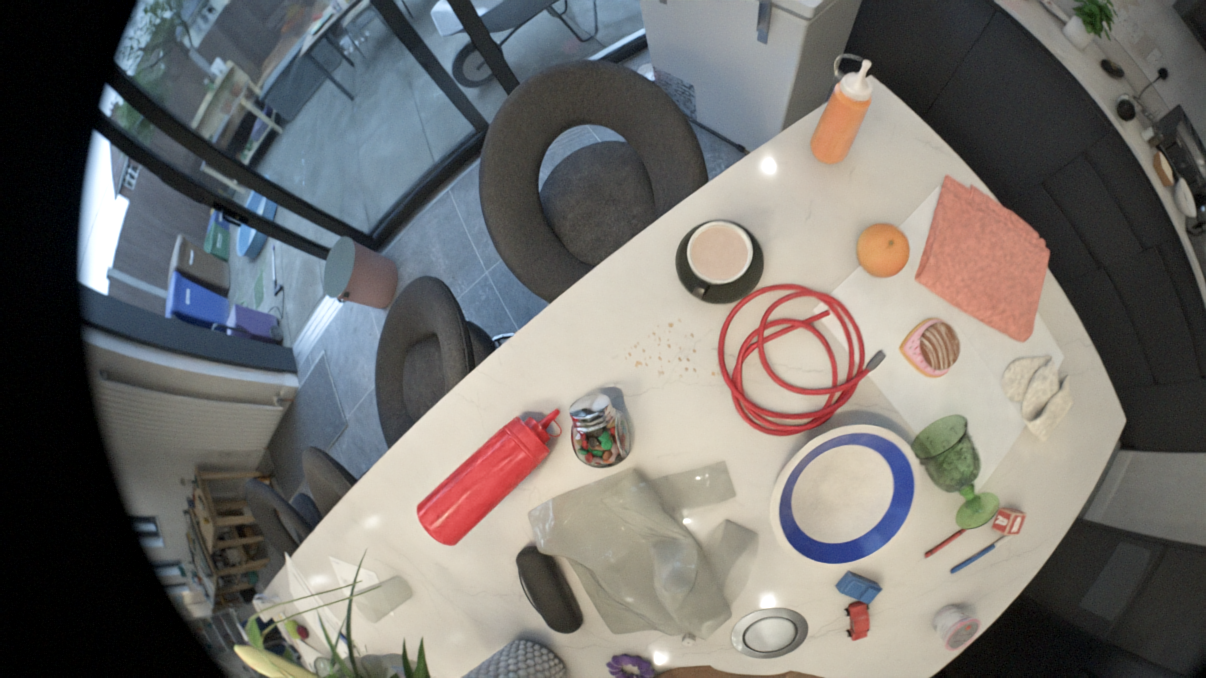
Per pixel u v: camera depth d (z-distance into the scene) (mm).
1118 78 713
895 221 521
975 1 854
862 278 496
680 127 754
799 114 1409
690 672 326
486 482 329
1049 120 910
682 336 478
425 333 734
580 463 430
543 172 1595
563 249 805
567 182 862
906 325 477
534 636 338
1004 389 438
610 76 713
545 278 742
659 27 1190
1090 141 788
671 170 783
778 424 438
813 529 370
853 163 549
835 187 536
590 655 333
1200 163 427
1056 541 349
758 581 381
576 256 815
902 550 384
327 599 271
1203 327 493
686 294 493
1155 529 489
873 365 448
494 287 1444
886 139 563
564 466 429
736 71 1182
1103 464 381
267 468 1038
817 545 353
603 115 766
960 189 529
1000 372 451
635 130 777
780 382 453
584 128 1660
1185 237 520
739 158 1597
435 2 2221
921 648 317
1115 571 402
